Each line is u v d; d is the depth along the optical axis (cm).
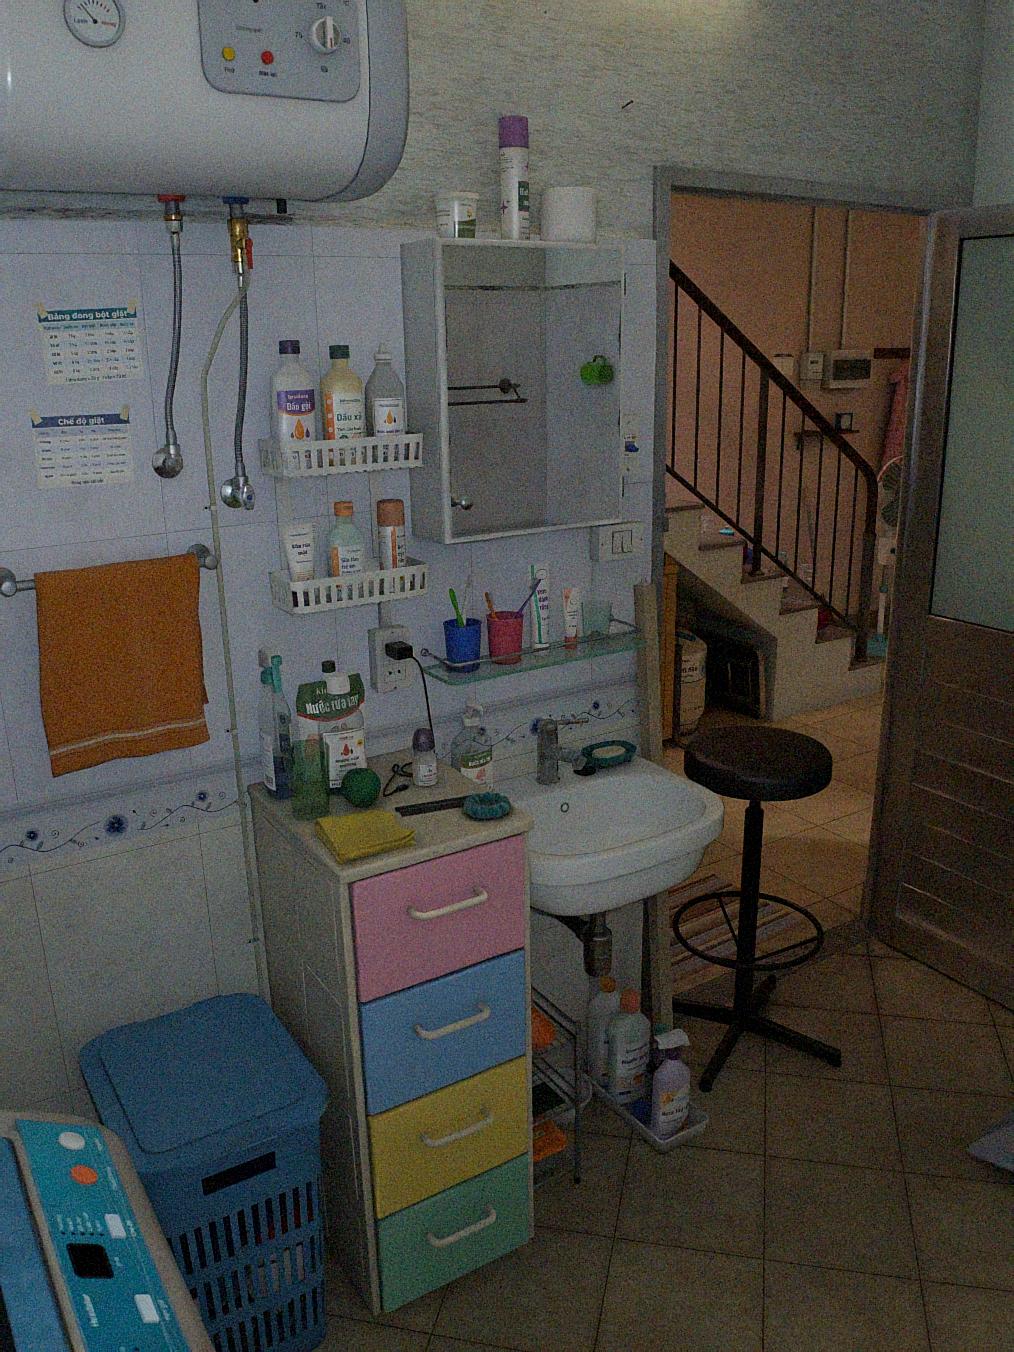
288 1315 186.7
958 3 255.0
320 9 142.3
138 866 195.4
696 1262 210.7
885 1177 231.1
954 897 298.1
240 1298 185.2
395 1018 180.5
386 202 191.5
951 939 301.8
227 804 202.0
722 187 228.7
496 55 195.6
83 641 171.6
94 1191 100.5
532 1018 220.6
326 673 200.7
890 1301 199.8
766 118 232.1
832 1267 208.3
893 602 303.2
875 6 241.1
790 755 250.8
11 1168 99.0
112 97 132.9
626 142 214.8
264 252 181.1
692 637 464.3
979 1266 206.7
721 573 473.2
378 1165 186.3
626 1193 229.2
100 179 143.8
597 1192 229.7
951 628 283.3
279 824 189.3
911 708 298.9
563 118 206.1
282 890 195.4
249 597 194.6
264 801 195.4
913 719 298.9
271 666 187.4
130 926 197.3
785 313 572.5
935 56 254.9
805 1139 243.5
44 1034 193.2
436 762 200.7
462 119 195.2
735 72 224.8
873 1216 220.5
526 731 235.6
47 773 182.6
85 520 176.1
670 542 453.2
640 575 242.3
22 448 168.3
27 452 168.8
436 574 214.2
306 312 187.5
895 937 317.6
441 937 181.6
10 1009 188.7
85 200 165.4
